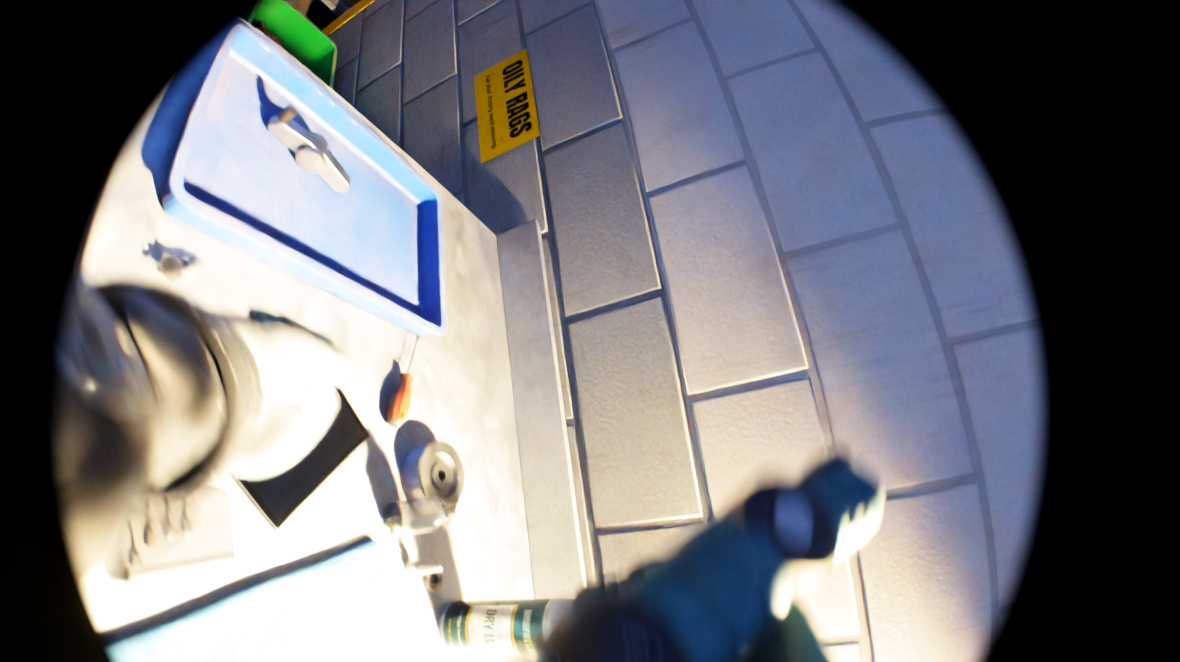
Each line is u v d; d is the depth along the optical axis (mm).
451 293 738
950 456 569
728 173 766
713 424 722
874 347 633
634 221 834
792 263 702
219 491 301
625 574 107
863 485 72
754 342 712
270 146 440
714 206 770
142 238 311
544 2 1029
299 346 173
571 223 893
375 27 1355
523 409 855
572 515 782
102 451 53
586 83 930
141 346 70
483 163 1023
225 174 386
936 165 612
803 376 674
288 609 367
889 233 640
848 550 613
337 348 209
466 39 1132
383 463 525
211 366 100
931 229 610
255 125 423
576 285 869
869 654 578
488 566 680
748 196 746
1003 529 520
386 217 608
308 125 495
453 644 543
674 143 821
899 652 560
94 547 53
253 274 409
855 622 593
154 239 321
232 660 312
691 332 758
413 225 665
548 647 51
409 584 523
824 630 610
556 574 779
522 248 910
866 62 674
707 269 761
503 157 999
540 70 993
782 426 677
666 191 814
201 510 286
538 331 865
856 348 645
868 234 655
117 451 56
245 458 170
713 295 751
